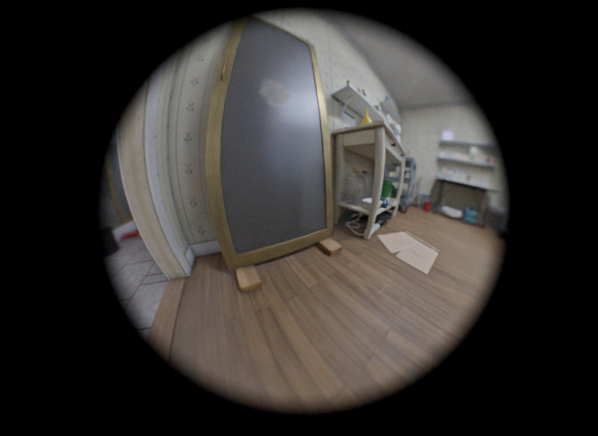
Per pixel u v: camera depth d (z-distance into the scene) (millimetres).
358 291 358
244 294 335
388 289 333
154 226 214
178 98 193
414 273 368
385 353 119
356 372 95
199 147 360
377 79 887
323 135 557
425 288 270
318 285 408
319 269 498
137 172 136
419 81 623
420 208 1584
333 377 93
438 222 922
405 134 1755
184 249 378
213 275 384
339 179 847
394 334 161
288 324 247
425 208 1428
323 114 533
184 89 187
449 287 213
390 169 1700
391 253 554
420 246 553
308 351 165
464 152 770
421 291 266
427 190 1676
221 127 294
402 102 1315
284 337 203
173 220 331
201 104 276
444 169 1195
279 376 97
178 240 344
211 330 168
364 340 174
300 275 462
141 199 165
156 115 137
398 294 296
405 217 1127
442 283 249
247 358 126
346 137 703
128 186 121
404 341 129
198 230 463
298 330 228
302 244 594
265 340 187
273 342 184
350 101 674
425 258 433
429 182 1599
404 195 1778
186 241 420
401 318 201
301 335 212
